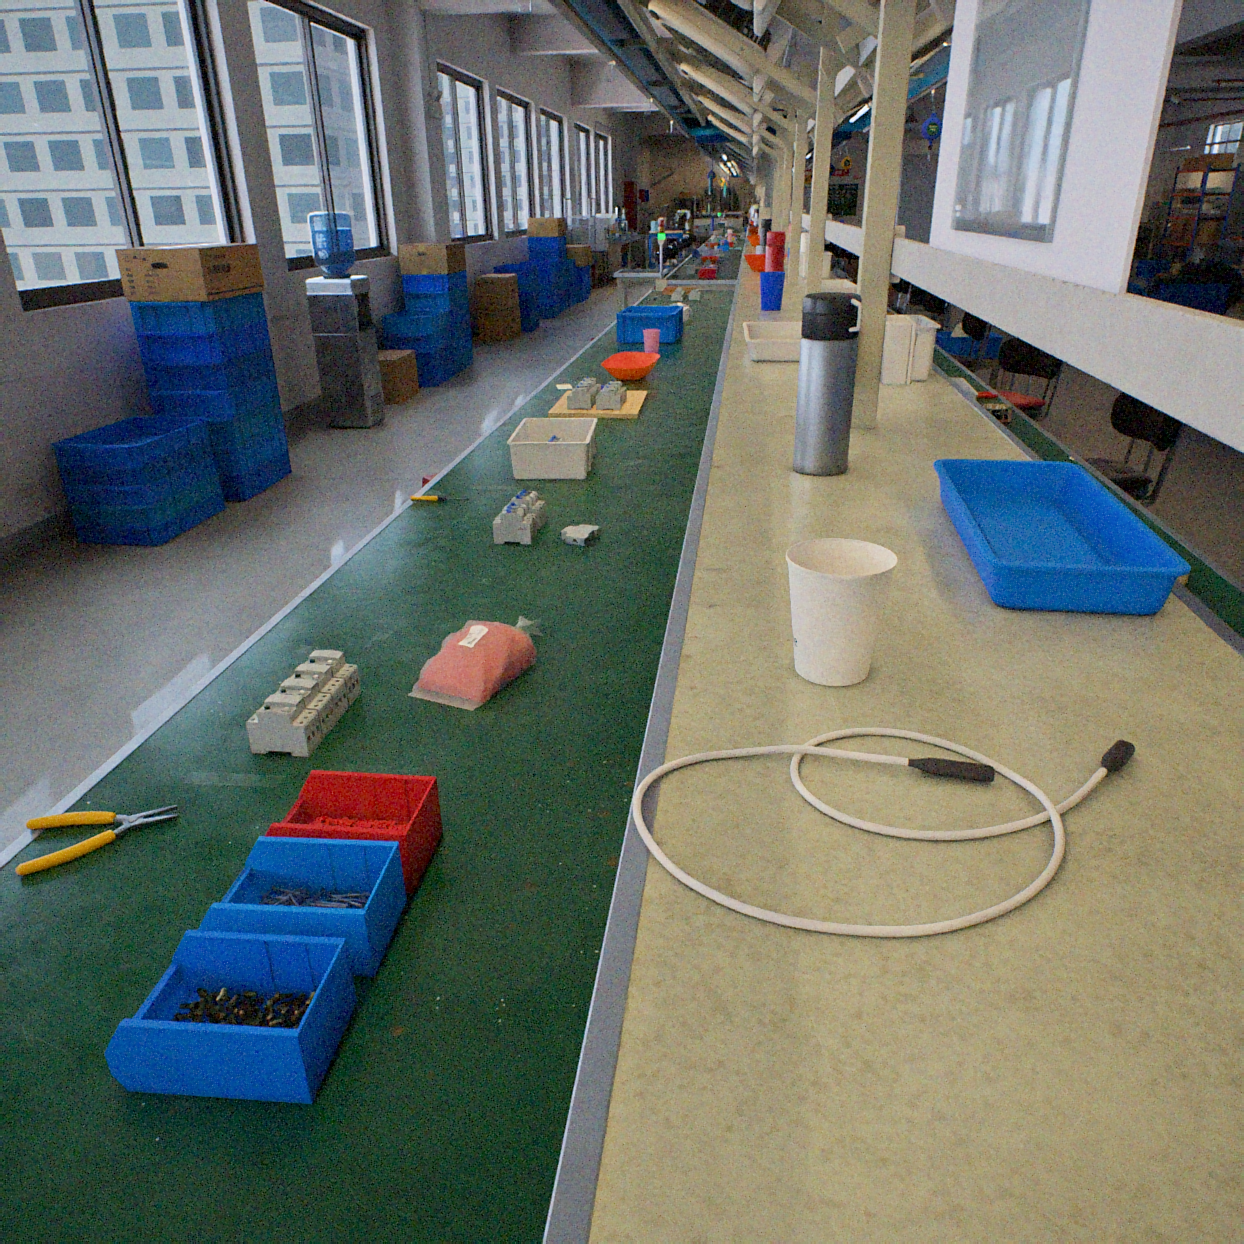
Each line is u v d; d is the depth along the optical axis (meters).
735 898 0.457
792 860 0.483
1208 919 0.439
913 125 22.463
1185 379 0.417
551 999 0.838
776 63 2.889
